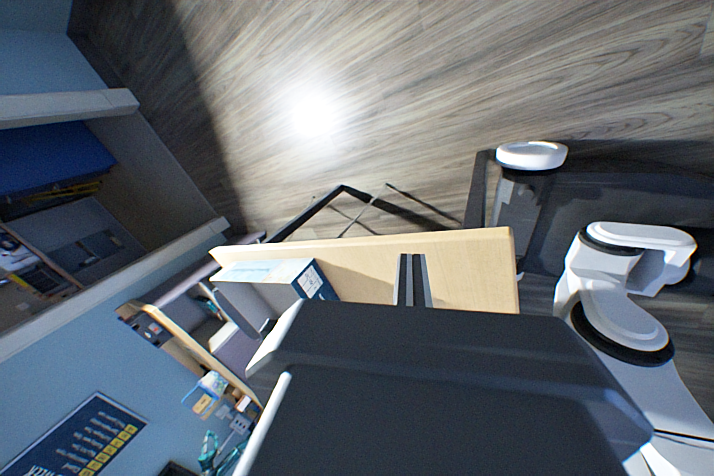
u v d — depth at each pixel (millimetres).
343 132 1116
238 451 1474
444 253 356
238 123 1372
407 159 1057
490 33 712
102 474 1409
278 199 1627
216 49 1149
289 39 974
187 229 2655
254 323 769
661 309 965
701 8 541
